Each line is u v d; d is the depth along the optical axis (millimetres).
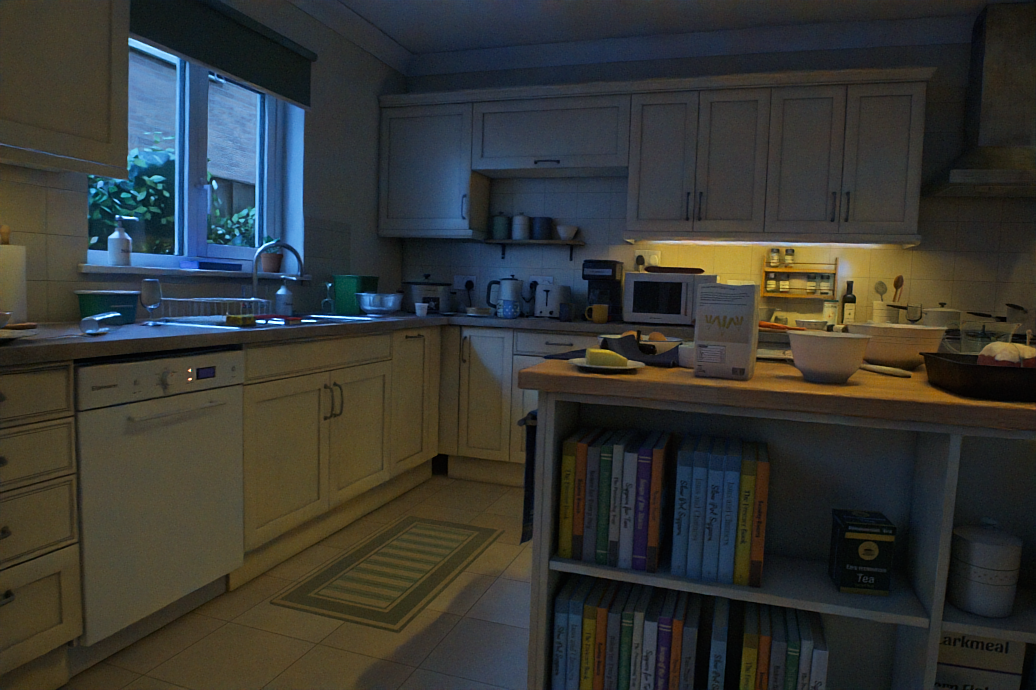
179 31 2558
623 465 1380
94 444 1697
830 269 3586
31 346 1494
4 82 1679
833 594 1284
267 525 2377
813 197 3310
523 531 1610
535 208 4080
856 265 3544
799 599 1259
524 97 3720
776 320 3590
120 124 2006
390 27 3734
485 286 4215
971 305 3384
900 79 3135
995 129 3100
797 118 3309
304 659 1909
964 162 3002
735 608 1519
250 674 1821
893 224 3198
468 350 3656
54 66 1803
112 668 1809
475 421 3680
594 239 3979
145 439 1849
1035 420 1096
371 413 3031
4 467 1488
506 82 4092
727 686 1536
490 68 4111
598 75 3914
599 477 1393
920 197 3426
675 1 3262
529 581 2493
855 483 1423
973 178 2935
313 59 3317
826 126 3269
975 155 3045
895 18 3318
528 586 2450
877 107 3192
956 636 1306
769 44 3600
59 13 1803
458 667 1904
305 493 2595
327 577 2444
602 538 1393
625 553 1380
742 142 3398
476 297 4239
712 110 3433
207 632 2029
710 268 3782
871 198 3228
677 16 3442
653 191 3554
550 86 3647
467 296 4257
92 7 1895
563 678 1439
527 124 3746
